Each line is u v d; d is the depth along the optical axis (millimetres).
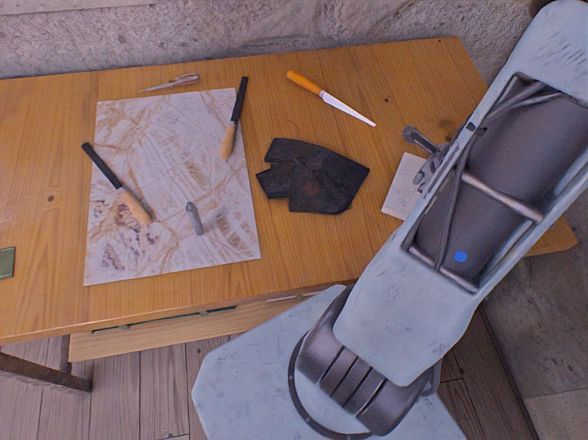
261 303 1356
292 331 618
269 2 944
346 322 367
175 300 705
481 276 315
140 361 1439
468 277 312
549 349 1248
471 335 1520
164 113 917
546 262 1206
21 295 702
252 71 998
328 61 1024
